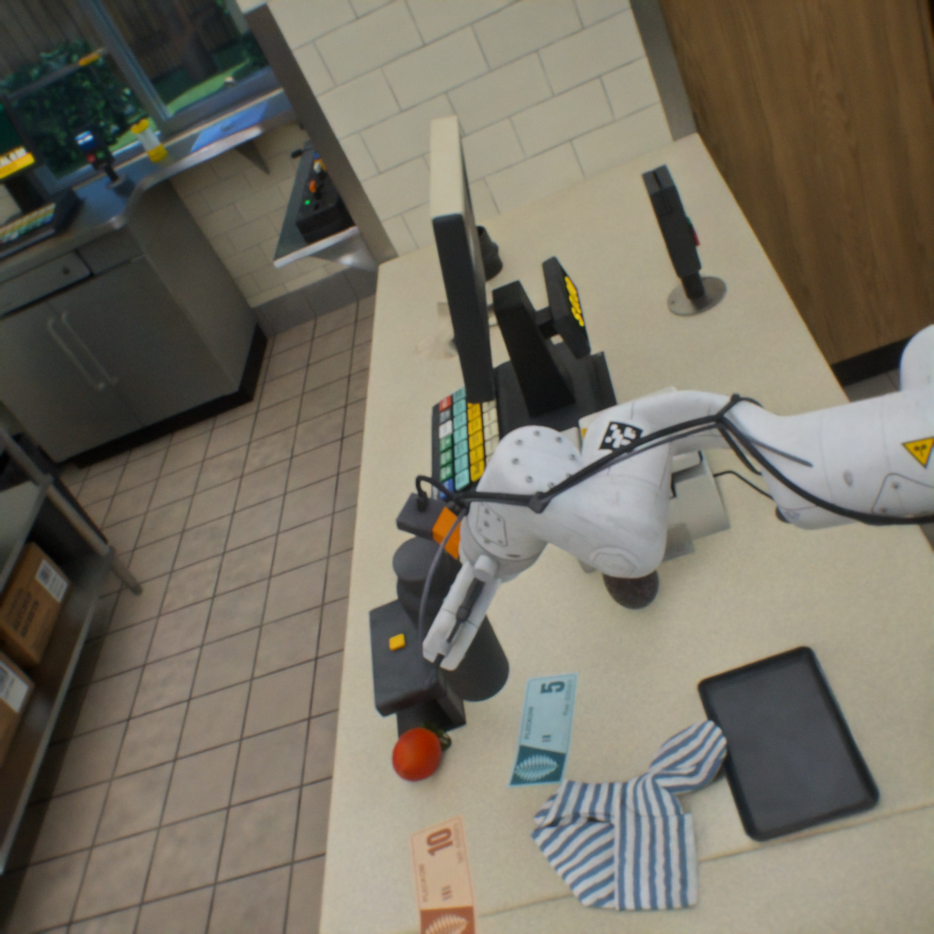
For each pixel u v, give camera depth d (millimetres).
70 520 3253
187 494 3836
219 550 3465
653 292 1779
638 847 1023
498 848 1097
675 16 2180
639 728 1134
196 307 3940
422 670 844
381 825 1183
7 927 2595
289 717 2728
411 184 2237
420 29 2040
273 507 3522
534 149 2194
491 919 1040
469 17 2028
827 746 1022
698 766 1056
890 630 1093
